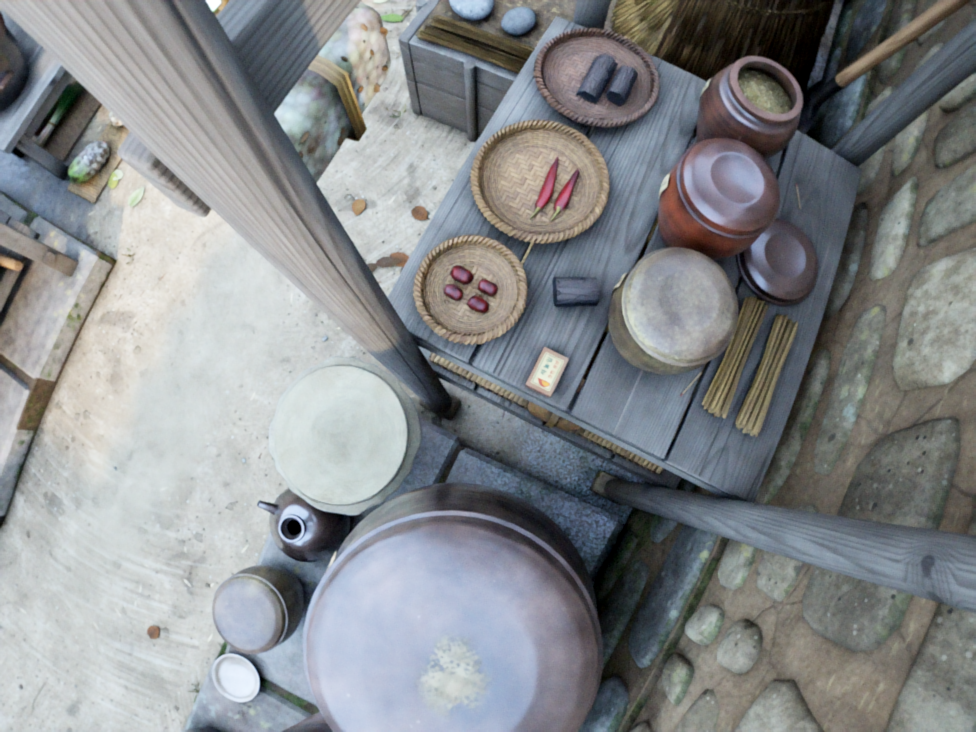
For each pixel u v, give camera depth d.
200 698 1.354
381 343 0.603
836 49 1.361
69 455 1.573
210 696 1.354
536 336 0.792
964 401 0.490
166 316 1.632
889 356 0.675
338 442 1.212
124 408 1.593
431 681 0.708
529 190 0.815
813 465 0.763
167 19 0.141
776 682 0.578
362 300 0.462
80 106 1.753
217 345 1.616
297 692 1.358
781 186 0.823
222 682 1.345
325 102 0.394
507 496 0.964
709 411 0.761
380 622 0.720
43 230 1.561
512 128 0.807
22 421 1.496
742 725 0.577
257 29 0.248
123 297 1.644
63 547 1.530
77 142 1.739
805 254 0.776
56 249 1.549
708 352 0.613
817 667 0.530
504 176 0.818
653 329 0.612
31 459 1.572
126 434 1.581
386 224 1.661
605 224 0.815
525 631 0.716
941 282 0.585
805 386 0.867
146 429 1.583
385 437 1.211
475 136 1.669
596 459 1.557
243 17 0.241
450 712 0.702
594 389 0.781
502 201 0.813
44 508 1.548
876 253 0.798
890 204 0.796
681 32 1.047
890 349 0.679
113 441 1.578
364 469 1.273
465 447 1.566
